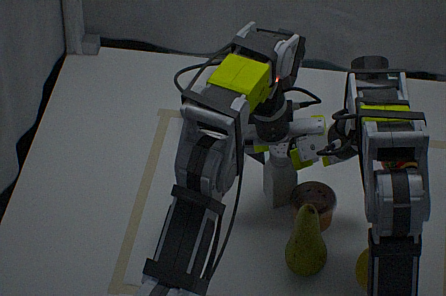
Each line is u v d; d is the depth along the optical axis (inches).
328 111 89.30
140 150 86.61
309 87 91.23
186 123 68.84
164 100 90.37
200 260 68.82
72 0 91.39
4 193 126.67
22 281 78.13
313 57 93.26
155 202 82.96
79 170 85.24
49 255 79.68
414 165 81.31
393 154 64.26
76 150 86.68
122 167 85.41
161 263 68.42
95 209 82.56
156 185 84.11
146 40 95.05
